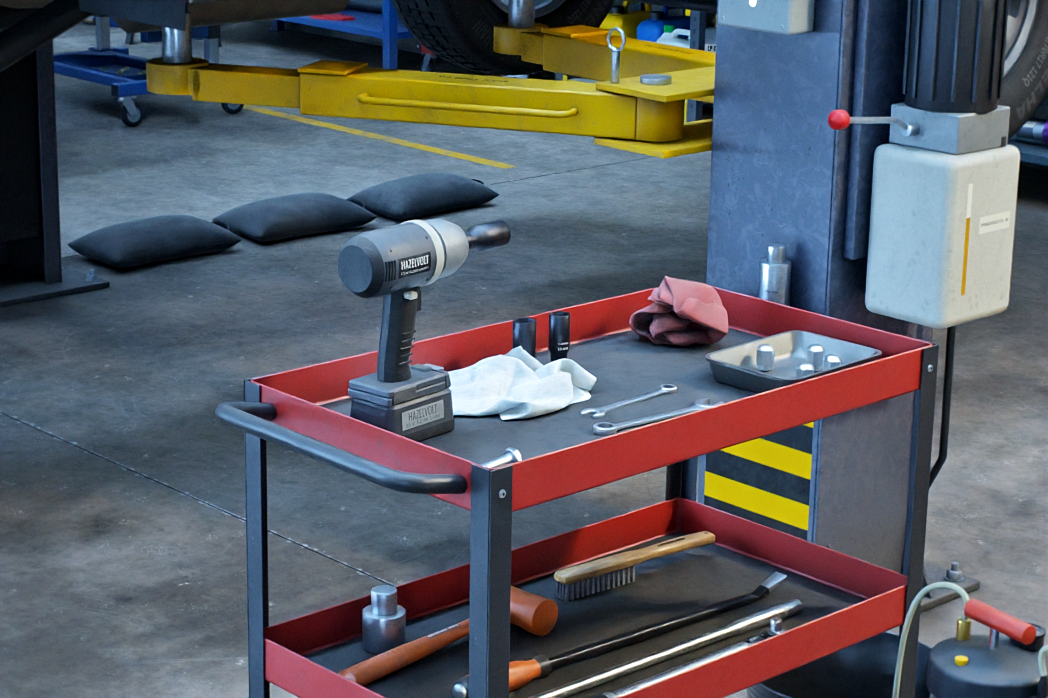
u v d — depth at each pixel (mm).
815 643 3000
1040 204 8043
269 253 7123
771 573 3294
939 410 5665
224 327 6282
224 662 4111
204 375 5837
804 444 4217
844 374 2920
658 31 9463
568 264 7057
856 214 4075
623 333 3267
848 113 4038
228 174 8281
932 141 3989
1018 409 5685
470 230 2835
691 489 3431
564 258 7132
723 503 4396
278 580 4496
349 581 4498
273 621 4297
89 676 4042
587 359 3134
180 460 5187
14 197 6509
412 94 4374
